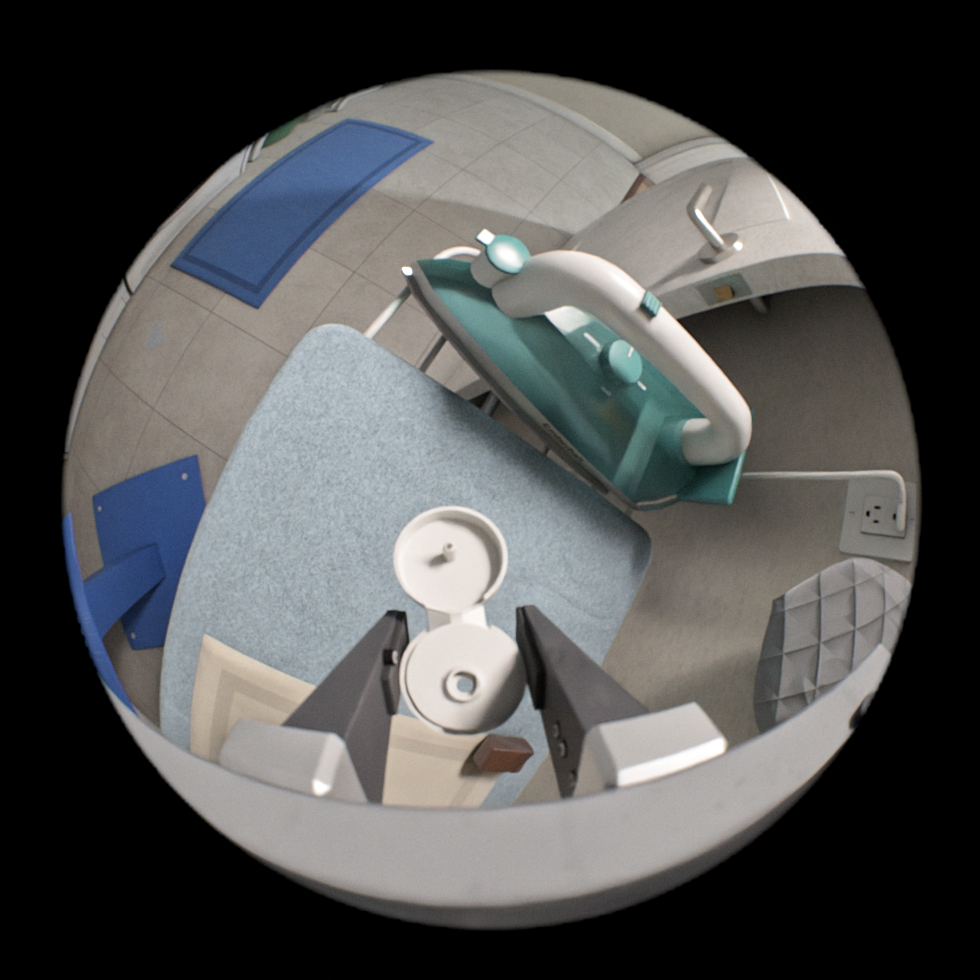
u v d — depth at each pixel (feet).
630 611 1.354
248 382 3.100
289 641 0.799
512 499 1.007
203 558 0.710
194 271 2.602
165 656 0.656
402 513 0.898
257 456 0.757
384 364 0.859
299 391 0.785
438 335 3.822
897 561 0.503
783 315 1.236
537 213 4.198
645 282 1.370
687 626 1.119
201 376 2.878
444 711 0.261
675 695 1.014
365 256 3.433
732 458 0.877
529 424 1.058
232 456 0.739
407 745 0.920
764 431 1.176
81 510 2.146
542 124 4.159
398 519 0.895
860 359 0.791
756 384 1.285
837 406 0.893
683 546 1.296
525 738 1.073
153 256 2.025
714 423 0.793
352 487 0.849
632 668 1.209
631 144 4.442
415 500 0.908
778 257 0.705
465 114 3.619
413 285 0.904
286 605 0.796
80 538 2.122
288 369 0.773
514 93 3.815
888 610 0.395
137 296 2.235
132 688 2.403
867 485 0.700
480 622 0.309
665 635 1.173
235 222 2.701
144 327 2.432
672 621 1.179
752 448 1.201
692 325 1.809
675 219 1.690
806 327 1.095
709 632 1.037
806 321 1.099
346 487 0.843
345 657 0.241
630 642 1.278
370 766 0.179
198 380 2.868
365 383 0.845
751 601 0.962
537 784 1.208
